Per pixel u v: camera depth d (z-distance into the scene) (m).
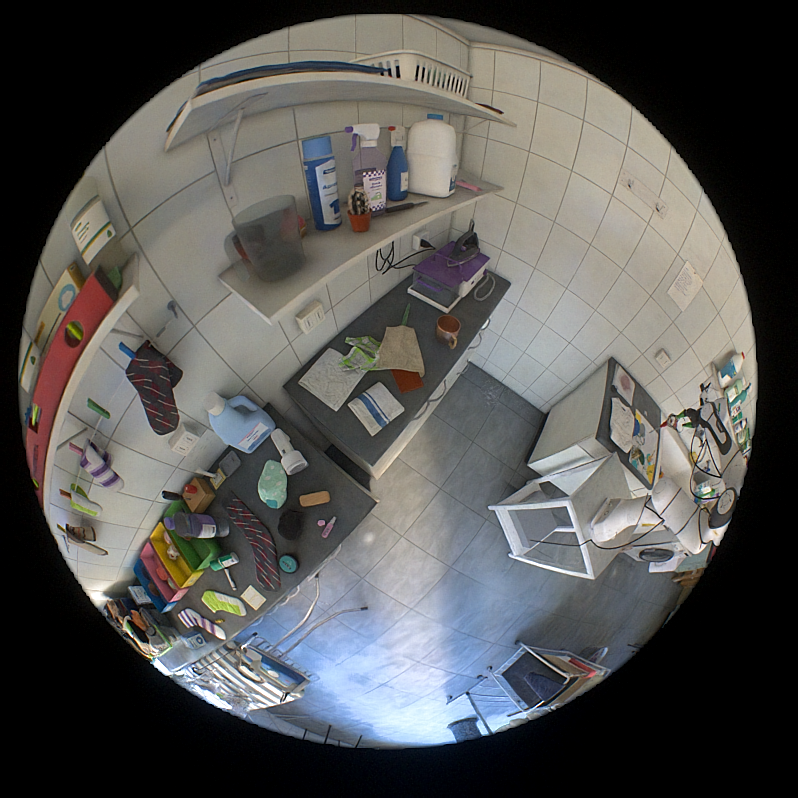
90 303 0.087
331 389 0.855
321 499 0.654
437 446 1.650
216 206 0.306
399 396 0.847
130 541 0.357
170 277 0.316
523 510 1.181
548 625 0.823
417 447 1.650
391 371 0.884
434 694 0.550
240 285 0.391
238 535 0.600
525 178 0.676
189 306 0.398
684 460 0.604
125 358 0.291
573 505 0.623
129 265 0.173
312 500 0.652
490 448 1.629
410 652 0.870
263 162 0.309
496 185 0.762
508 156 0.631
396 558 1.282
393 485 1.526
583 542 0.548
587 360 1.132
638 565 0.827
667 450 0.749
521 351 1.506
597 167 0.376
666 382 0.690
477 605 1.059
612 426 0.743
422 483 1.530
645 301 0.613
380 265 0.922
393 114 0.398
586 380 1.212
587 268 0.789
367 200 0.404
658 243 0.375
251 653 0.328
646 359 0.766
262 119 0.212
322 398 0.838
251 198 0.359
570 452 1.018
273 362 0.759
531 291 1.139
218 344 0.530
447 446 1.648
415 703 0.481
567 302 1.009
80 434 0.172
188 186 0.220
